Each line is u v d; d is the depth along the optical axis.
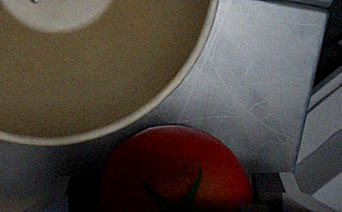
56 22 0.240
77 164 0.252
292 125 0.259
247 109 0.256
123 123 0.179
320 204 0.205
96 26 0.238
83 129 0.182
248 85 0.255
